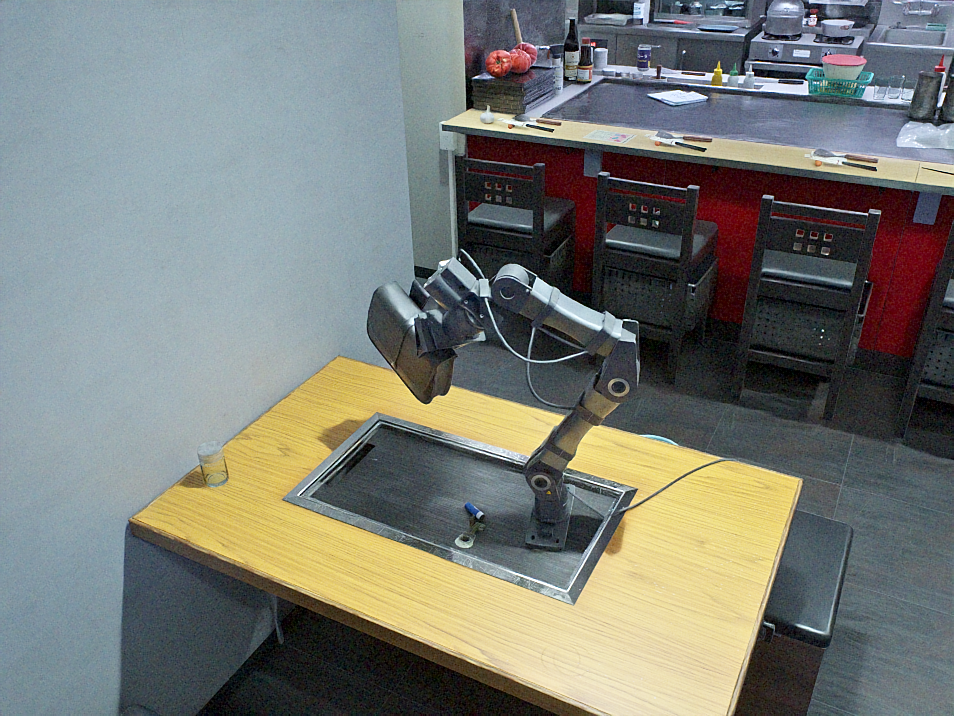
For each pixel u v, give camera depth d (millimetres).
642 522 1647
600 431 1908
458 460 1851
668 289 3216
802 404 3217
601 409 1500
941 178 2821
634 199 3073
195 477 1798
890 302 3235
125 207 1523
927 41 5083
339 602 1488
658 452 1837
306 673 2207
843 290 3018
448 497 1746
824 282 2922
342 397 2051
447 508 1716
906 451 2954
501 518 1687
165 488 1773
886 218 3100
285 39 1796
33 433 1457
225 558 1588
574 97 3839
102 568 1666
